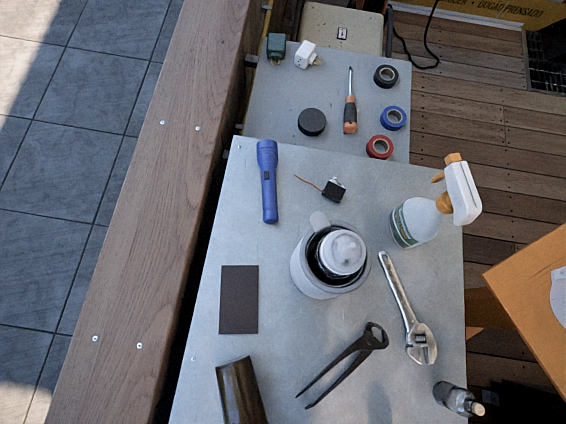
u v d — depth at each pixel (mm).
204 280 595
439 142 1860
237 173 666
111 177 1676
